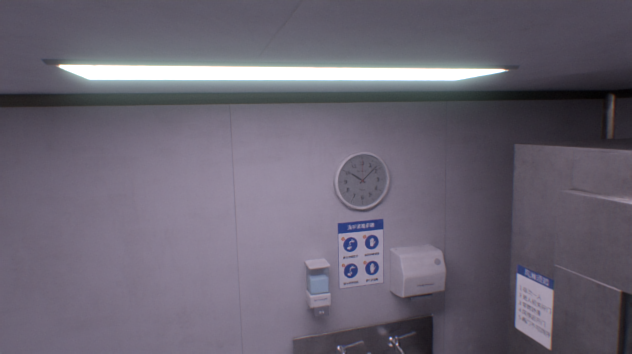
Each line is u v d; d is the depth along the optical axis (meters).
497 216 2.351
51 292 1.762
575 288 1.371
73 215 1.752
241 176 1.928
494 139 2.288
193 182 1.872
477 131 2.253
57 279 1.762
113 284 1.826
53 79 1.175
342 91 1.944
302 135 1.987
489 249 2.362
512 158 2.336
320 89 1.790
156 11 0.511
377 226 2.150
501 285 2.413
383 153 2.114
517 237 1.674
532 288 1.610
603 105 2.473
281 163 1.974
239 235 1.956
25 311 1.742
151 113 1.791
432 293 2.289
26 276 1.729
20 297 1.731
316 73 1.128
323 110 2.001
